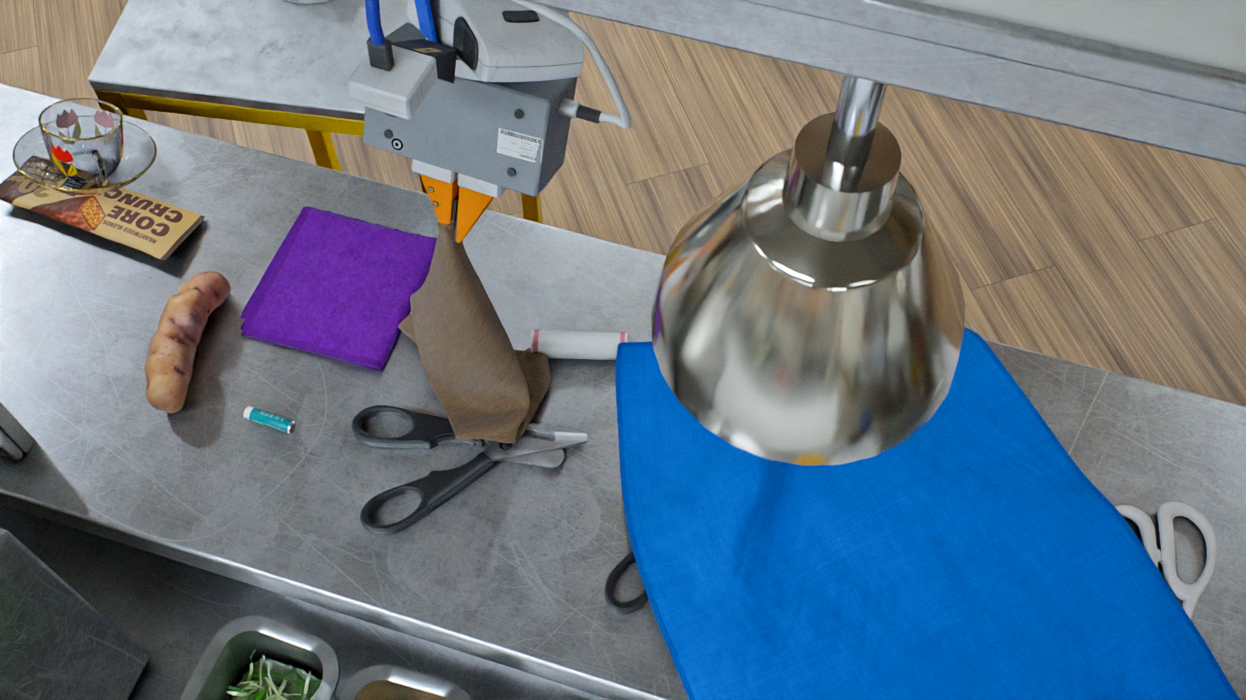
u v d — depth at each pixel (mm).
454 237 825
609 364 1006
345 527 927
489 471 953
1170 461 963
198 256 1060
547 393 991
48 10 2621
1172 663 866
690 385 565
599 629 886
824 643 881
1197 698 858
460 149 761
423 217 1085
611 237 2312
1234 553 922
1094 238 2321
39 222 1078
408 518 918
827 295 506
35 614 827
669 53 2570
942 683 866
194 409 980
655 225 2328
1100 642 883
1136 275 2276
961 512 929
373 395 988
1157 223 2342
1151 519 936
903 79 409
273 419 964
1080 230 2331
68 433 967
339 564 911
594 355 993
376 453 960
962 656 877
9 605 795
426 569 909
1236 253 2306
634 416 978
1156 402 991
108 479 946
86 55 2551
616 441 968
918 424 570
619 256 1064
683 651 870
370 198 1096
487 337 897
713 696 857
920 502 929
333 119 1292
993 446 967
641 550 905
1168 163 2422
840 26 398
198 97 1292
